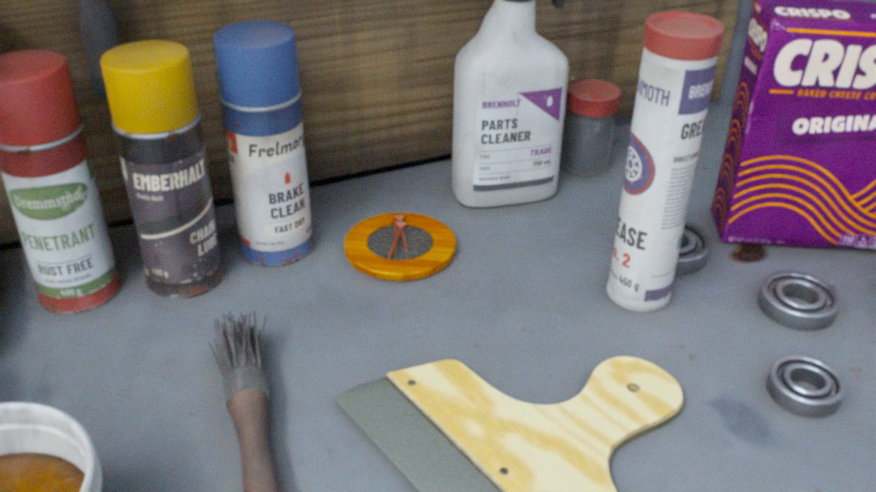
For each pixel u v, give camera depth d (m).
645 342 0.666
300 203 0.727
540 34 0.893
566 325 0.682
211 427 0.584
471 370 0.636
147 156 0.630
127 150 0.633
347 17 0.794
